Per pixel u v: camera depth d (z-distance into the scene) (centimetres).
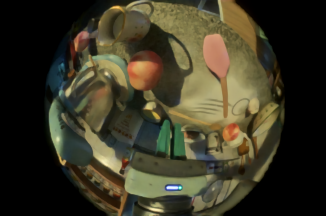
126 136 26.3
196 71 17.0
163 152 8.6
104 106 13.8
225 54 10.4
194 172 6.0
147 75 12.9
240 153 27.5
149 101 28.6
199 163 7.1
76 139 6.3
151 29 11.9
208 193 19.2
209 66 14.1
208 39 9.9
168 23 10.3
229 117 24.1
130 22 5.8
